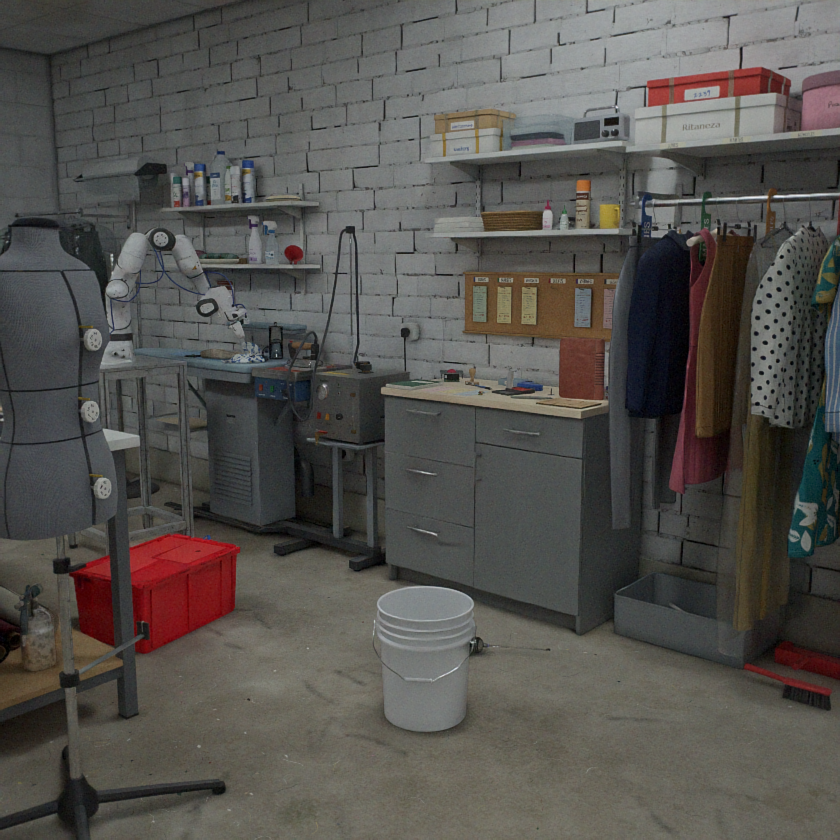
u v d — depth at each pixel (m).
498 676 3.276
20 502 2.118
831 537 3.016
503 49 4.068
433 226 4.447
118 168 5.517
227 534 4.972
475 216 4.279
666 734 2.875
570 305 3.995
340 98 4.730
